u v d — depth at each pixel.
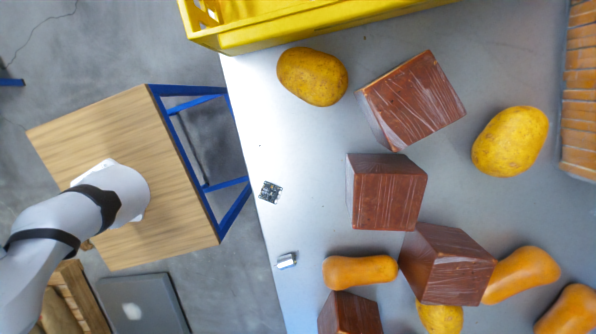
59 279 1.571
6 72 1.350
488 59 0.351
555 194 0.396
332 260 0.432
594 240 0.411
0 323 0.345
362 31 0.356
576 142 0.337
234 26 0.242
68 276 1.602
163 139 0.617
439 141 0.389
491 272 0.351
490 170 0.340
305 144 0.411
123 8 1.200
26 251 0.411
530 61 0.347
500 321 0.474
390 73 0.290
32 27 1.267
